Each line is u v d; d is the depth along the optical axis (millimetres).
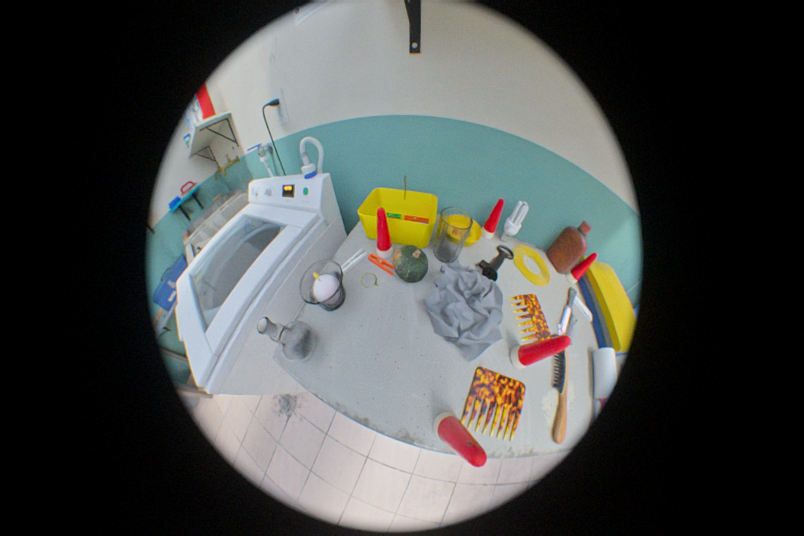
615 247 174
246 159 517
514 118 180
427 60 163
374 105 264
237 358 171
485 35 91
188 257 352
